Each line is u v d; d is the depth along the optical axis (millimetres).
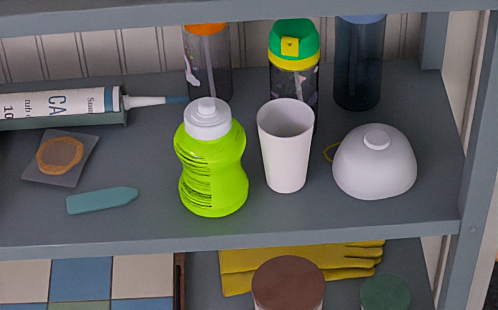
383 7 1009
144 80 1492
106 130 1417
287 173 1280
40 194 1331
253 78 1484
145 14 1003
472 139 1180
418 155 1354
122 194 1319
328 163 1350
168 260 1697
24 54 1503
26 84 1499
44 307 1634
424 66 1479
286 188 1305
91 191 1332
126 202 1310
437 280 1960
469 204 1238
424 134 1383
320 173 1338
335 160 1326
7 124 1400
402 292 1556
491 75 1078
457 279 1354
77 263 1700
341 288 1665
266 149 1259
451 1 1006
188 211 1299
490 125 1136
